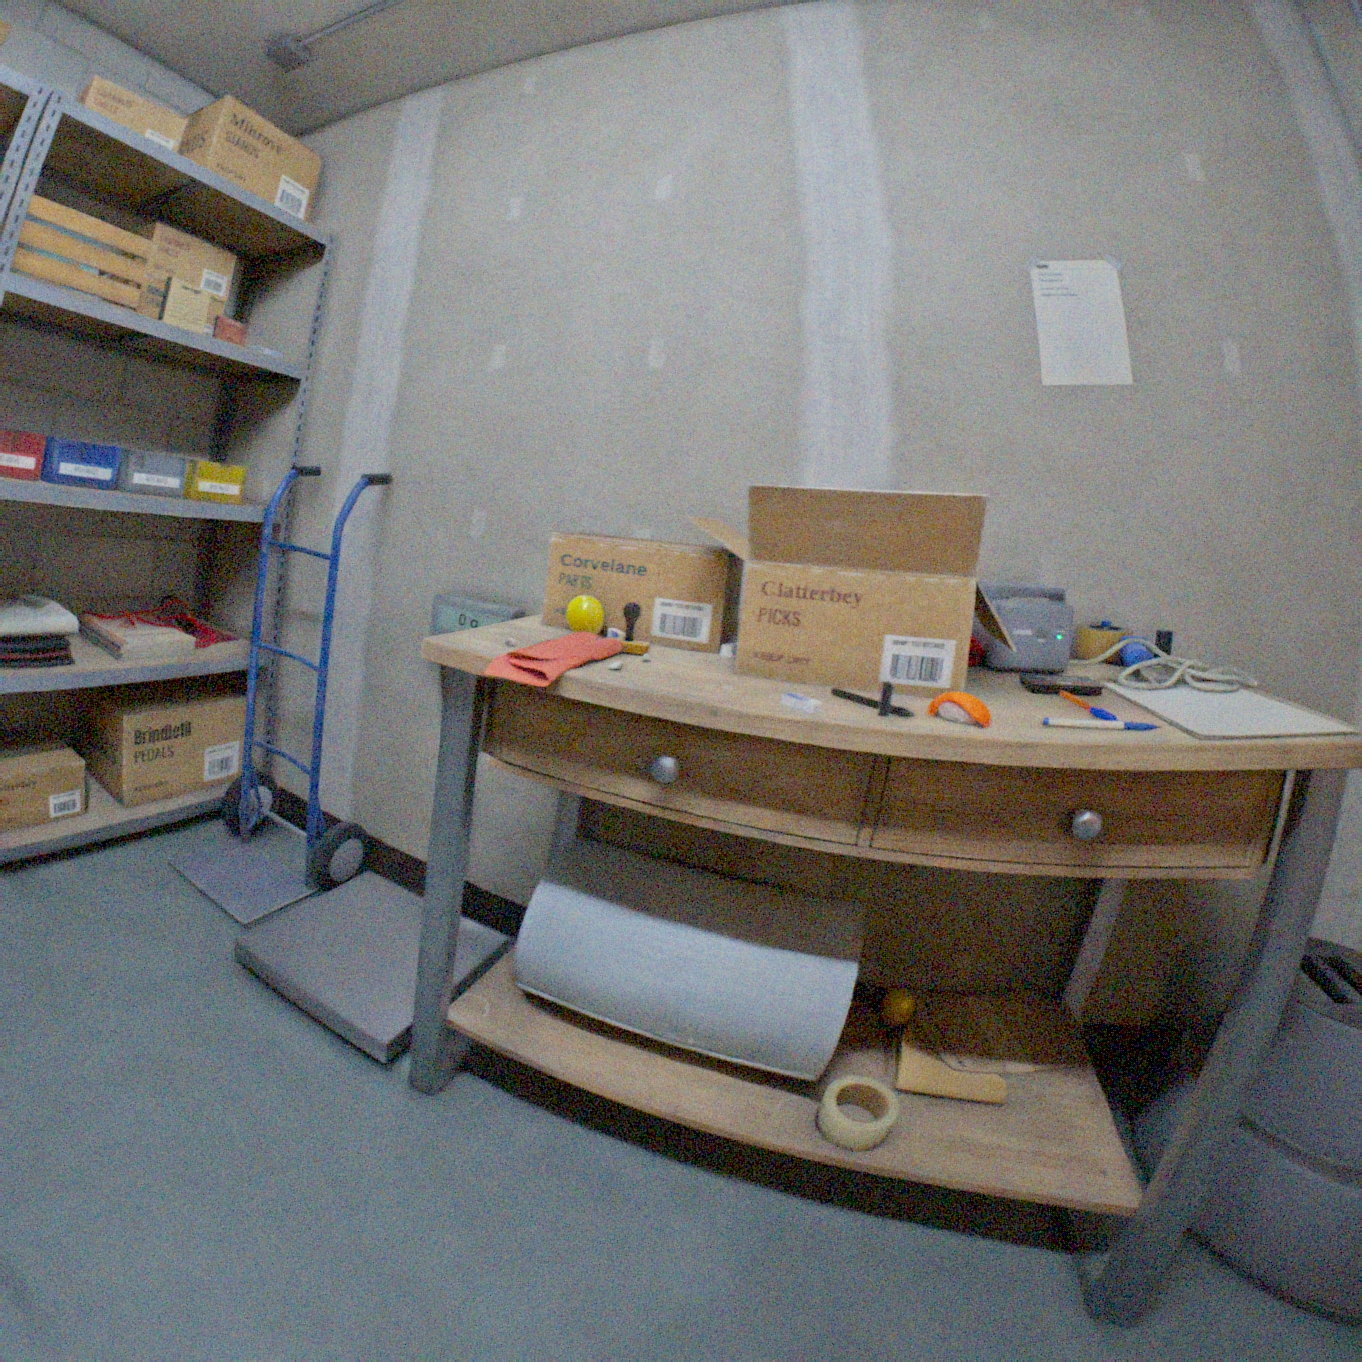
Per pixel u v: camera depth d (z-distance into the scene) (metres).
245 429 2.016
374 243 1.858
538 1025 0.745
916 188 1.108
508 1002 0.799
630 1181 0.531
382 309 1.785
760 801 0.624
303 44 1.654
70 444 1.467
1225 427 0.722
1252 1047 0.220
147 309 1.580
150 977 0.845
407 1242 0.410
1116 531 0.817
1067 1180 0.282
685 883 0.812
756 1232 0.413
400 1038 0.791
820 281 1.189
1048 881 0.728
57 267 1.213
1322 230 0.616
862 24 1.208
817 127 1.237
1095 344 0.885
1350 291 0.577
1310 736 0.289
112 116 1.353
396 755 1.489
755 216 1.282
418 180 1.817
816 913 0.702
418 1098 0.695
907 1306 0.256
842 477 1.106
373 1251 0.389
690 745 0.681
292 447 1.817
